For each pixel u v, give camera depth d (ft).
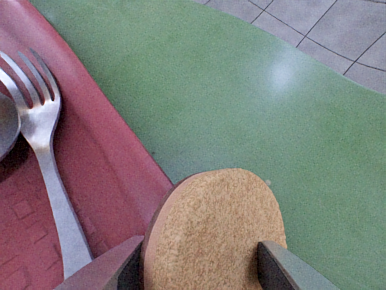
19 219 0.383
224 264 0.246
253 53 0.548
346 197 0.450
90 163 0.420
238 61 0.538
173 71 0.517
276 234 0.338
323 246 0.418
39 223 0.381
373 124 0.507
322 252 0.415
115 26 0.549
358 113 0.514
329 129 0.497
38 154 0.371
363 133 0.498
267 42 0.563
